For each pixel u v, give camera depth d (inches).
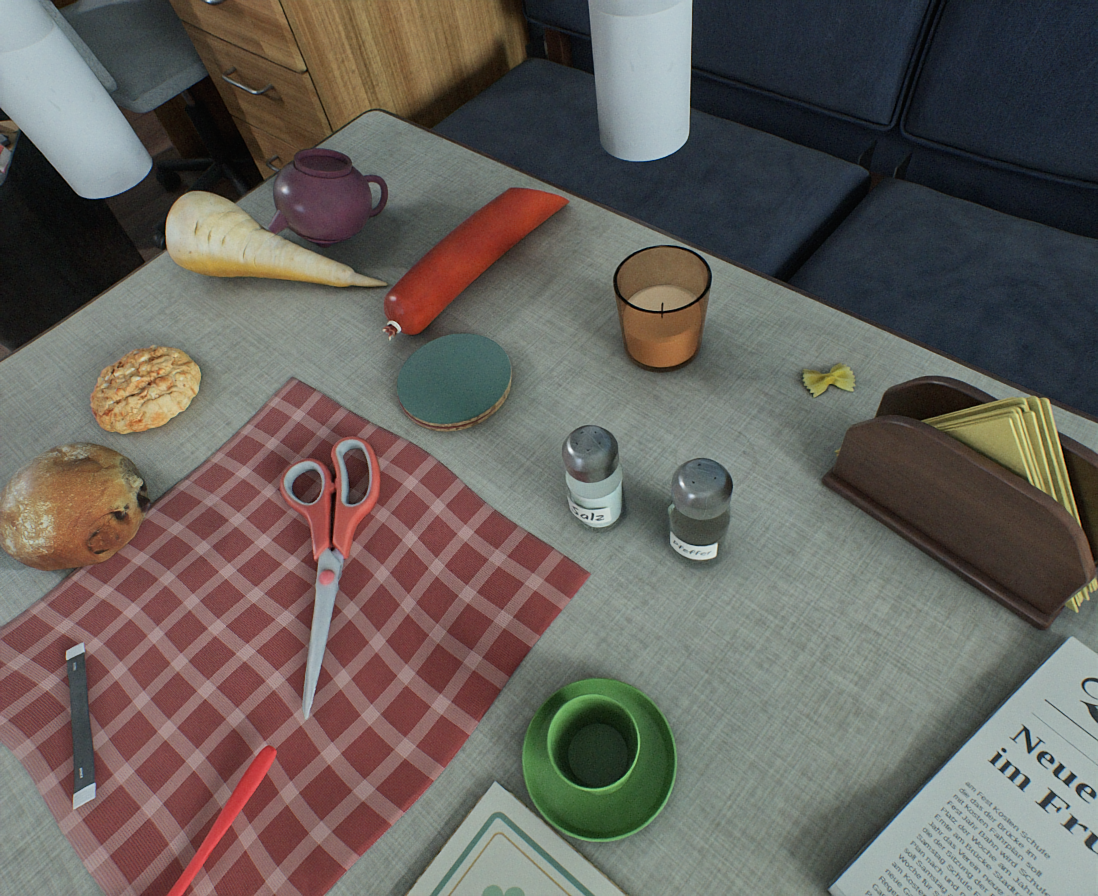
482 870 15.93
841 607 18.31
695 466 17.11
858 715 16.86
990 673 17.00
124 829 17.51
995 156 42.04
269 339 26.36
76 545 20.75
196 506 22.58
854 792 16.00
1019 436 15.20
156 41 65.47
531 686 18.19
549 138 51.71
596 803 16.46
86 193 32.75
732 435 21.55
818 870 15.28
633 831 15.77
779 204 44.80
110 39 65.81
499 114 54.33
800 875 15.27
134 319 27.95
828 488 20.19
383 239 28.69
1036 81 38.40
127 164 32.51
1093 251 39.58
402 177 30.81
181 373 24.88
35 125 30.22
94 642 20.41
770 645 18.01
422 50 58.64
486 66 64.42
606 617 18.93
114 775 18.26
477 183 29.92
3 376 27.06
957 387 16.96
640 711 17.45
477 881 15.82
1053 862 14.78
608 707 16.34
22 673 20.17
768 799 16.14
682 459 21.31
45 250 55.98
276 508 22.16
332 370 25.10
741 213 44.81
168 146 90.53
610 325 24.63
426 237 28.42
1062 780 15.46
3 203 52.56
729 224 44.41
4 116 61.29
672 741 16.69
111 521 21.20
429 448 22.71
